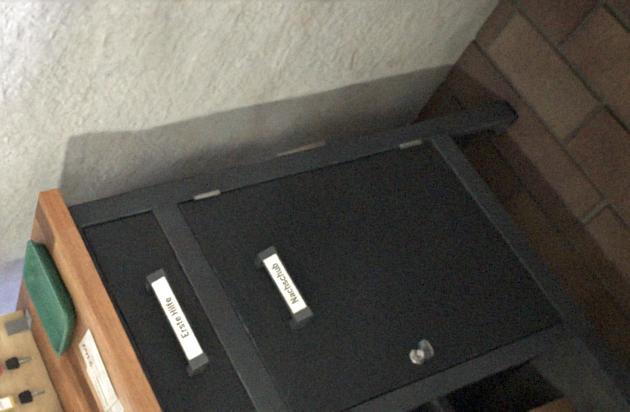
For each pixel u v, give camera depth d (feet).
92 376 3.900
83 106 4.179
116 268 3.959
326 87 5.155
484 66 5.422
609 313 5.024
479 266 4.490
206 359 3.646
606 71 4.681
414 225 4.550
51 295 4.182
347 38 4.823
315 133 5.625
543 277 4.547
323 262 4.263
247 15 4.247
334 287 4.189
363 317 4.126
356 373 3.934
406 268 4.366
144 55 4.066
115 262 3.976
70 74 3.911
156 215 4.186
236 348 3.859
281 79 4.857
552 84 5.006
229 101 4.832
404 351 4.067
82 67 3.915
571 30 4.822
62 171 4.619
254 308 4.009
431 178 4.785
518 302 4.410
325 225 4.405
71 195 4.895
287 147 5.593
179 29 4.068
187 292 3.974
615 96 4.667
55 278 3.967
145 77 4.226
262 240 4.253
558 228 5.229
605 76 4.693
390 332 4.112
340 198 4.537
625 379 4.279
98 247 4.002
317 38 4.684
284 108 5.156
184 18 4.018
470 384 4.461
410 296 4.267
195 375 3.736
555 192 5.163
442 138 4.994
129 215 4.153
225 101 4.815
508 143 5.392
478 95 5.520
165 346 3.784
